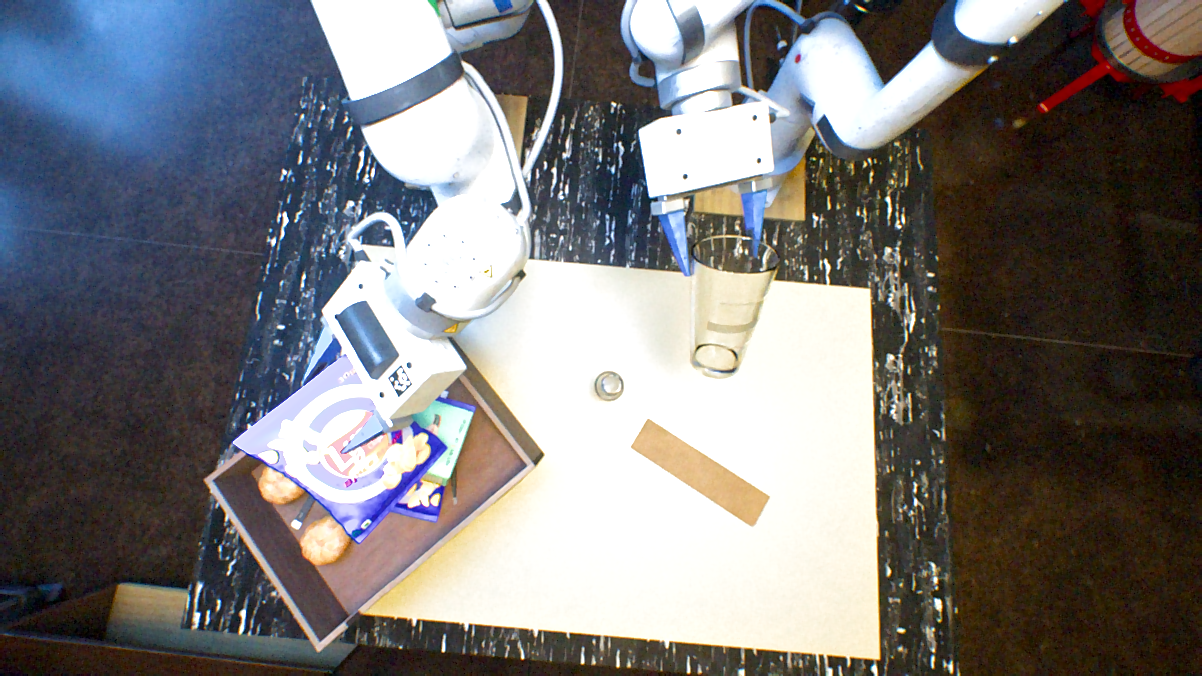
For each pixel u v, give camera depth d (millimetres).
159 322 1613
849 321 749
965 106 1814
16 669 1053
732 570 678
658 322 744
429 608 663
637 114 814
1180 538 1532
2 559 1469
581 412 717
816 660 660
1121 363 1636
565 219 776
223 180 1713
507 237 327
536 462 591
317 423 413
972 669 1451
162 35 1820
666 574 676
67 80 1778
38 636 1072
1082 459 1574
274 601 664
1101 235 1723
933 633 669
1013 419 1595
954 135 1790
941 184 1752
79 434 1541
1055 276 1691
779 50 1663
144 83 1781
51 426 1545
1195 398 1617
